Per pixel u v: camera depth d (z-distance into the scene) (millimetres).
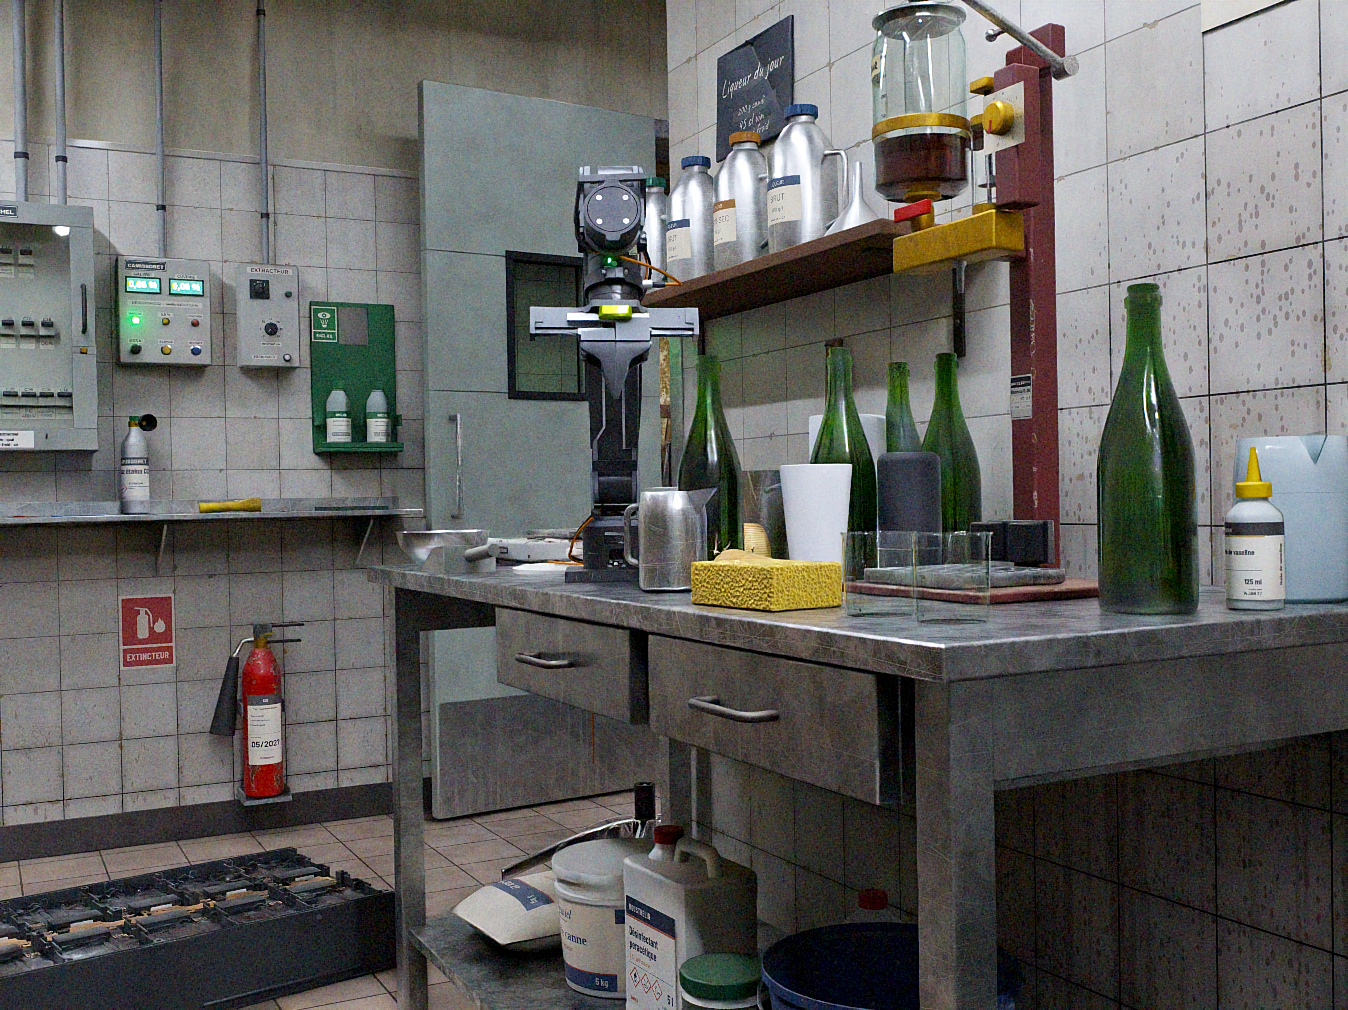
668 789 2662
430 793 4226
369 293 4140
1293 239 1467
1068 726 1110
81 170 3762
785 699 1216
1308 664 1248
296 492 4038
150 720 3847
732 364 2552
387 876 3469
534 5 4397
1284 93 1473
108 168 3795
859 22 2168
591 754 4322
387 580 2331
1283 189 1477
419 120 4033
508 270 4159
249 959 2586
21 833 3688
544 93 4413
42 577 3716
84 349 3602
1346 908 1427
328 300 4082
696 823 2719
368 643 4139
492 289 4133
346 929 2716
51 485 3727
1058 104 1778
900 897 2121
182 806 3883
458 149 4071
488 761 4121
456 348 4066
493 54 4331
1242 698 1207
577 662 1634
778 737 1228
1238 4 1520
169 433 3871
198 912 2767
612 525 1854
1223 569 1560
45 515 3709
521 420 4187
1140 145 1656
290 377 4030
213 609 3927
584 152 4314
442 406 4040
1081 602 1348
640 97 4576
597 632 1580
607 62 4518
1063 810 1798
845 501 1604
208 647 3920
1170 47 1611
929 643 1015
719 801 2633
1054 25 1467
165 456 3866
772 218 2112
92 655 3776
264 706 3858
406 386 4194
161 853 3739
